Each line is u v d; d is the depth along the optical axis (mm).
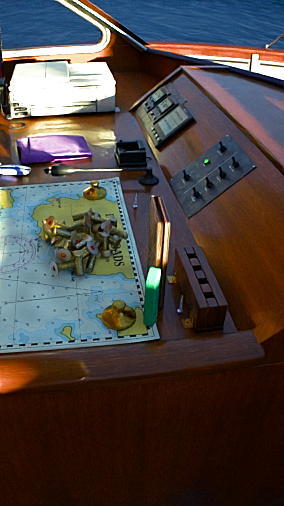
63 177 1252
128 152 1285
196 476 1014
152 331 793
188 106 1426
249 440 943
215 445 928
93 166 1310
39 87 1572
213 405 824
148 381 737
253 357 720
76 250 887
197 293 784
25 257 955
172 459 935
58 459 861
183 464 960
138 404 780
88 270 904
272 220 894
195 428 866
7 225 1054
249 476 1076
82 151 1366
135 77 2129
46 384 673
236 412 855
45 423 774
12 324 798
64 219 1078
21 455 833
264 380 803
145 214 1103
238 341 738
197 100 1410
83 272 891
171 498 1078
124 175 1267
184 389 774
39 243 995
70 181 1233
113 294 870
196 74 1552
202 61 1779
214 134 1224
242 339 742
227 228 971
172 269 935
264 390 824
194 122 1337
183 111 1394
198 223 1048
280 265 816
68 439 818
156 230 737
